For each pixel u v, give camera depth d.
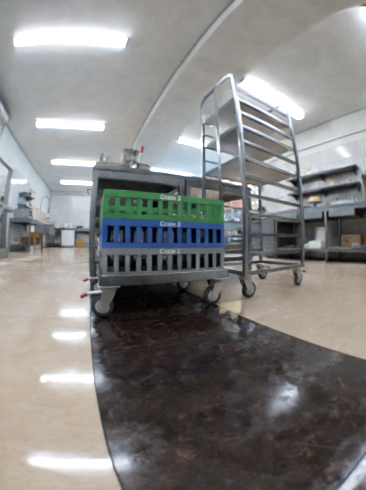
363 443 0.094
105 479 0.108
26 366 0.333
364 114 2.211
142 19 1.294
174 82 2.338
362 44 0.938
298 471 0.104
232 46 1.601
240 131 1.091
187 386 0.374
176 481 0.124
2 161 3.049
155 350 0.543
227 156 5.443
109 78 2.288
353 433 0.129
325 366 0.369
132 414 0.271
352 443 0.109
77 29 1.226
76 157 5.114
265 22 1.143
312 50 1.455
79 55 1.680
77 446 0.160
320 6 0.659
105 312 0.785
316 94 2.323
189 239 0.961
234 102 1.116
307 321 0.687
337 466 0.078
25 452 0.096
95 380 0.362
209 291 1.012
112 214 0.806
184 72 2.127
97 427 0.218
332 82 1.914
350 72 1.544
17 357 0.354
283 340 0.564
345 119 2.612
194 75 2.187
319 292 1.093
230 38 1.477
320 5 0.646
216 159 5.703
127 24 1.339
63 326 0.627
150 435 0.221
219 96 2.642
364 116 2.224
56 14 0.873
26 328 0.536
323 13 0.736
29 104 2.374
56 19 0.948
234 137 1.291
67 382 0.328
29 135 3.398
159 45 1.751
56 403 0.249
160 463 0.159
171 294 1.230
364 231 2.549
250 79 2.341
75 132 3.749
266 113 1.261
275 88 2.445
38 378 0.306
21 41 0.994
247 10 1.028
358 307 0.714
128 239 0.835
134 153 1.749
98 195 1.474
